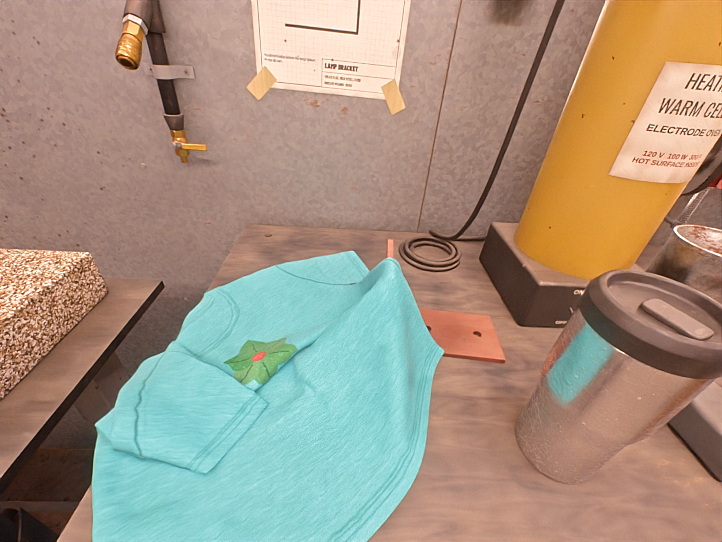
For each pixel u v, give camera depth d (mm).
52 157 541
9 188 570
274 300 436
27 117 505
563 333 241
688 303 212
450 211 613
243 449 275
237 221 616
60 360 338
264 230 599
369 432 288
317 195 589
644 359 183
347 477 263
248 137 529
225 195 585
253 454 272
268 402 312
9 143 527
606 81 317
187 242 640
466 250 589
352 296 440
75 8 431
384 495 254
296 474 262
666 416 201
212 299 431
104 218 607
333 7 435
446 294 477
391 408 287
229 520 233
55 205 590
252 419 294
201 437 269
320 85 488
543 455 269
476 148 546
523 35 457
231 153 543
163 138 527
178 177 565
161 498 241
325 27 447
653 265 459
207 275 687
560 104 510
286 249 550
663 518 256
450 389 342
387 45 461
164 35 449
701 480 282
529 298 405
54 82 479
